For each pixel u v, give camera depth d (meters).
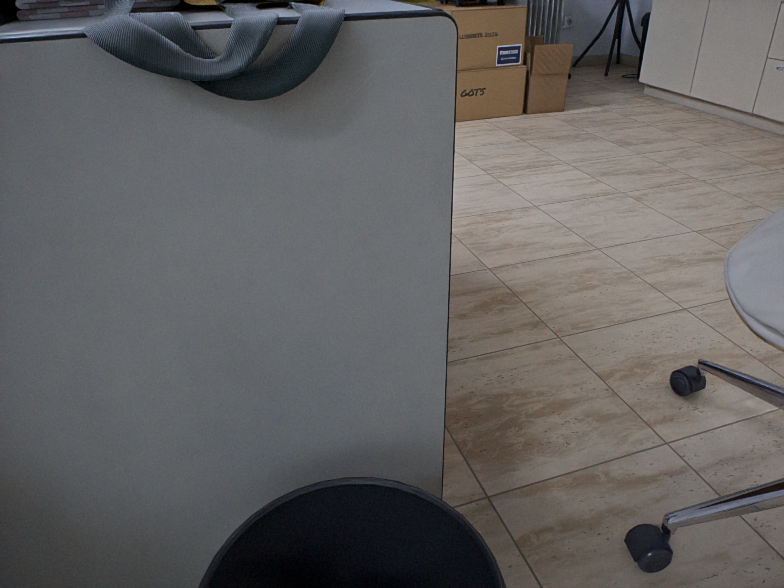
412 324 0.640
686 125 2.937
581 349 1.325
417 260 0.603
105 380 0.555
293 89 0.486
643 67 3.479
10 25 0.488
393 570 0.665
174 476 0.634
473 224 1.930
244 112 0.482
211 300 0.551
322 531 0.637
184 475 0.638
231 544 0.552
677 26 3.182
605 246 1.773
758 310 0.672
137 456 0.607
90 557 0.650
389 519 0.632
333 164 0.527
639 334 1.371
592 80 3.947
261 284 0.560
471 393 1.202
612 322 1.417
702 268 1.642
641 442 1.073
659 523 0.921
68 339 0.525
